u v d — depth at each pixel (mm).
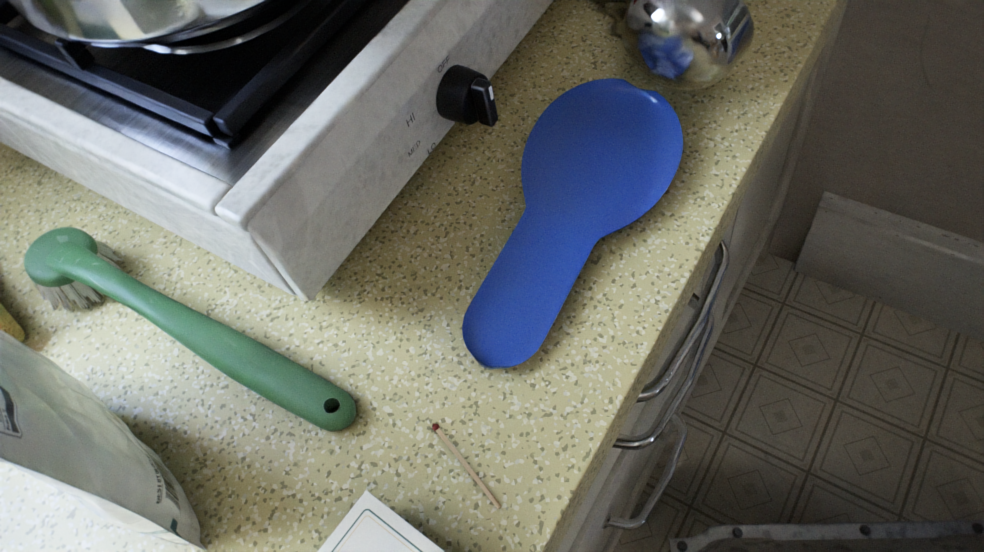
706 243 423
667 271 416
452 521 355
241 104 381
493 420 381
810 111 1084
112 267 425
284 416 398
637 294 410
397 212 467
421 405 391
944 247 1184
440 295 427
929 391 1266
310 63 416
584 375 387
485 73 470
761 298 1408
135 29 371
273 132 389
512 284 414
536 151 454
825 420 1263
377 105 395
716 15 421
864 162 1148
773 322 1377
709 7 420
